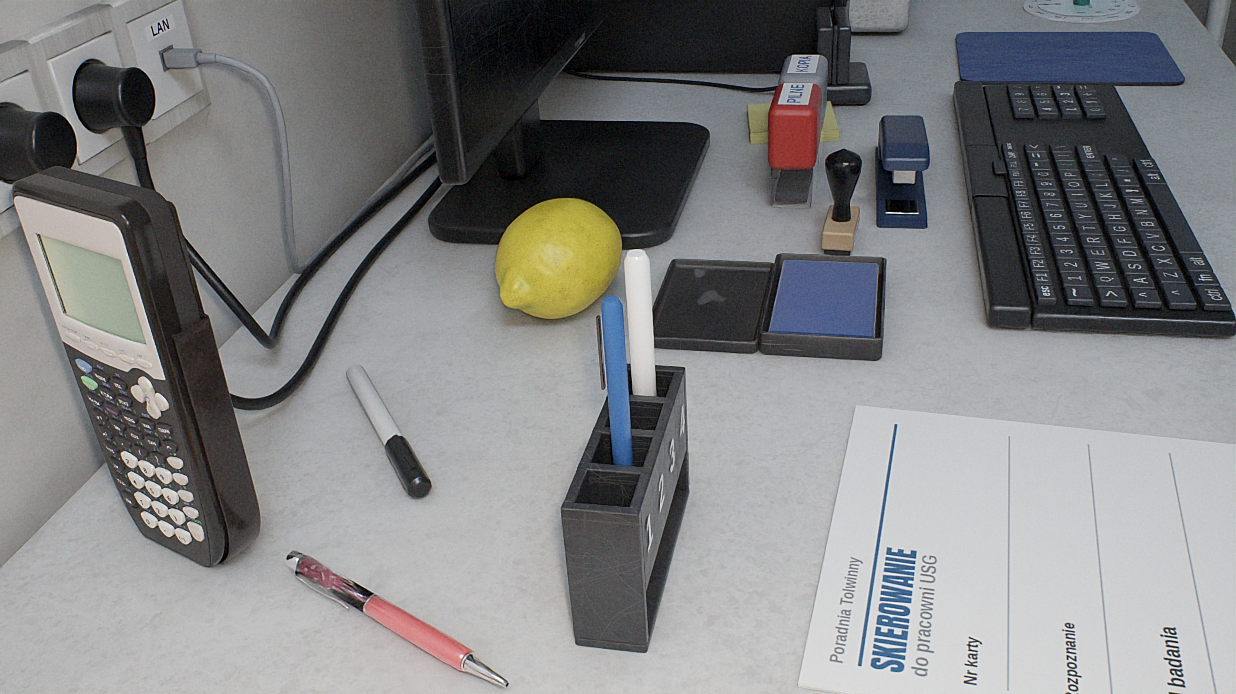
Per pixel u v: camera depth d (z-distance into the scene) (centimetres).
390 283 81.2
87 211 46.5
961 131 95.9
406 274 82.3
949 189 89.3
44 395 61.5
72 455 63.9
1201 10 169.2
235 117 78.1
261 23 80.6
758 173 94.5
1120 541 53.0
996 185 85.0
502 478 60.5
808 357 69.1
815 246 82.1
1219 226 80.9
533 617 51.4
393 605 51.2
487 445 63.2
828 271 75.6
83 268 49.2
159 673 49.8
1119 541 53.0
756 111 104.7
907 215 84.3
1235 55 171.2
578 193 89.6
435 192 95.3
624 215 85.4
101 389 52.7
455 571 54.4
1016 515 55.0
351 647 50.5
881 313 70.0
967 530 54.3
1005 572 51.7
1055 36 121.0
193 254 65.6
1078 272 72.5
